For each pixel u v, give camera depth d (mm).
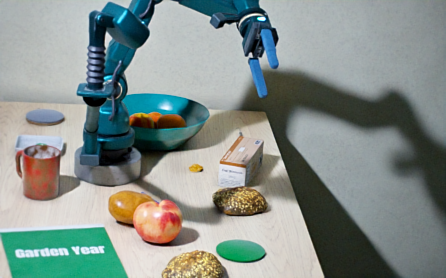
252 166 2573
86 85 2076
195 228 2320
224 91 3037
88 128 2340
